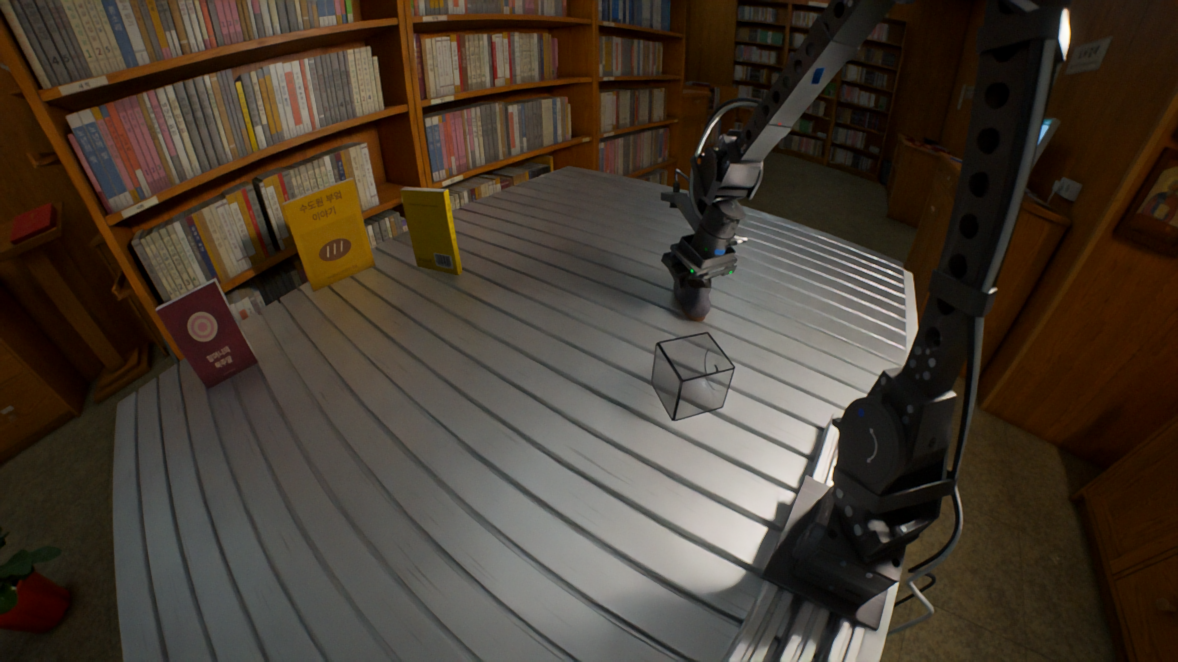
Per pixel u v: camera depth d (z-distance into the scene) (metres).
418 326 0.693
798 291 0.776
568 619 0.326
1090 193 0.786
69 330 1.299
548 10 1.256
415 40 0.944
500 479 0.456
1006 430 1.206
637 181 1.324
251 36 0.591
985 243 0.161
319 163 0.902
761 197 3.348
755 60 4.512
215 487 0.397
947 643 0.662
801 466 0.454
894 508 0.236
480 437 0.505
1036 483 0.977
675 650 0.299
